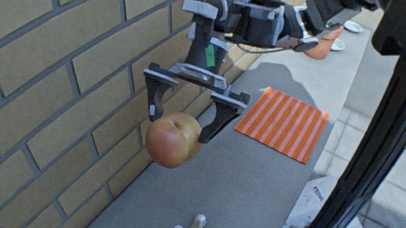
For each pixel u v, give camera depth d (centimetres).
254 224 64.1
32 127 40.5
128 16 47.8
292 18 53.8
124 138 62.0
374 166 47.2
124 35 49.1
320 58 109.9
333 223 61.7
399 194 145.6
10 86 34.5
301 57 111.0
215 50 45.6
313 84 99.5
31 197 45.2
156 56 59.4
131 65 54.4
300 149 78.9
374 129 47.3
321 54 108.2
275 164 75.8
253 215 65.7
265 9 48.1
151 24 53.6
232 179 72.5
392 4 33.7
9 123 36.5
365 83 177.0
